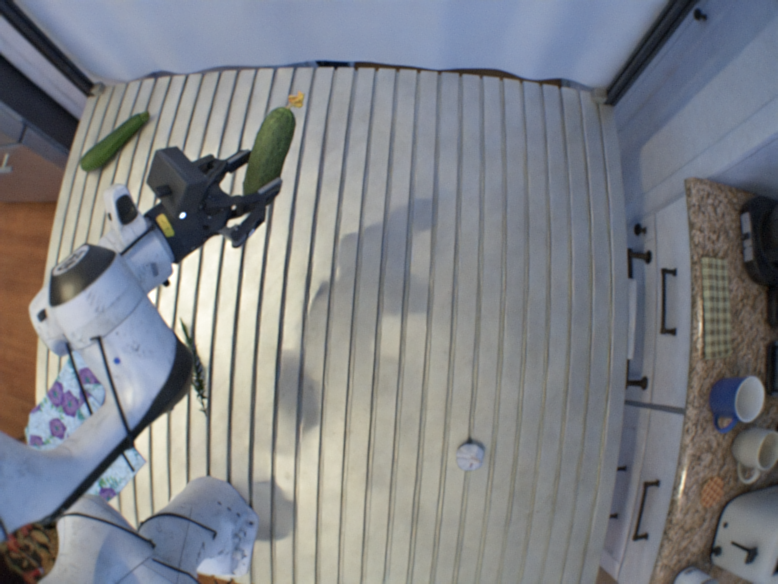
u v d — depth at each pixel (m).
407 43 0.836
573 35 0.751
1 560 1.062
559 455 0.799
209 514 0.659
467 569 0.753
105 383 0.372
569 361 0.821
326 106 0.899
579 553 0.753
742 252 0.764
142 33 0.758
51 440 0.773
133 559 0.424
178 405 0.805
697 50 0.779
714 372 0.727
